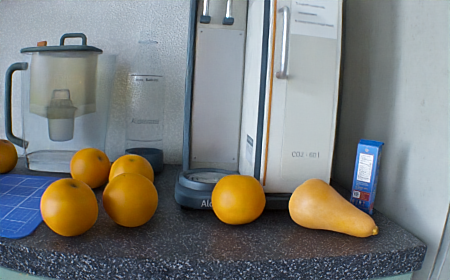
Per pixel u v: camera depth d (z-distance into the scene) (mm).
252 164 512
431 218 454
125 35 739
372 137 657
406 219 522
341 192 625
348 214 415
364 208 503
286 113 484
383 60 614
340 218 416
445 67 430
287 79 476
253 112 519
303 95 482
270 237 420
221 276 355
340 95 821
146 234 405
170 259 349
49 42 717
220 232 428
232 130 629
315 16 466
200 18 566
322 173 505
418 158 502
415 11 495
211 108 618
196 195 494
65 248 342
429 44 466
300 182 504
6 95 622
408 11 516
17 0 684
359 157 503
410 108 528
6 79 617
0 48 699
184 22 751
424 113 488
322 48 475
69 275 335
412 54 517
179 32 753
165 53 757
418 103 505
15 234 345
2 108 725
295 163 497
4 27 691
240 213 426
